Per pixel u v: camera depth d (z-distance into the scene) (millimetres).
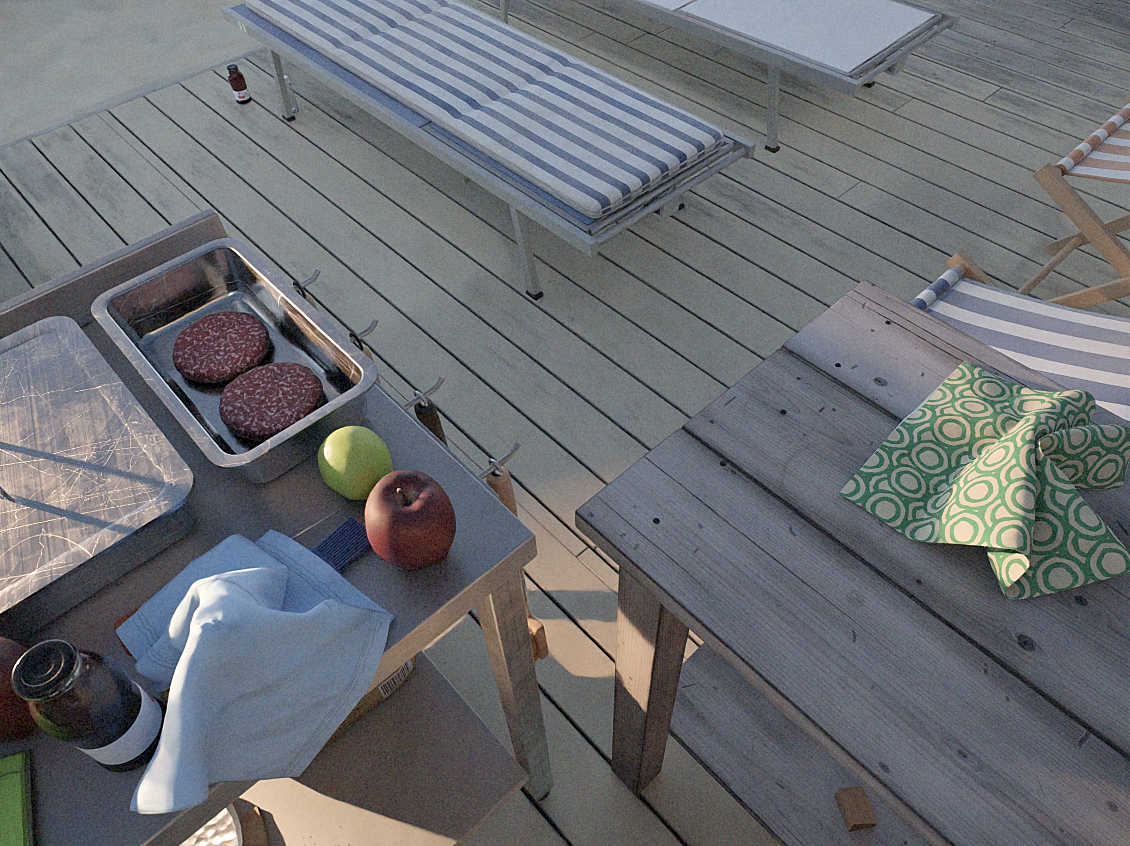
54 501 686
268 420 801
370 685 672
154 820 582
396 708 1315
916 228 2413
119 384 771
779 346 2108
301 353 885
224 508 757
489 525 737
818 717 646
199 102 3021
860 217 2457
